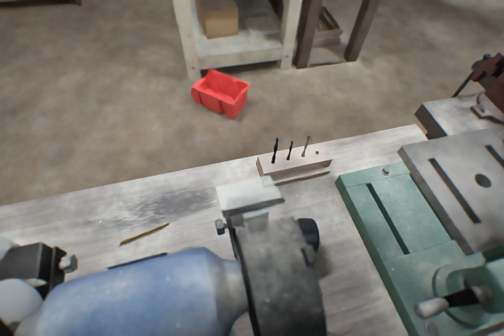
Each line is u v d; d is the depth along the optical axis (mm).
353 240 536
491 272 328
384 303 479
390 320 465
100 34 2202
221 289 307
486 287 333
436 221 530
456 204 361
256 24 2028
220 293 304
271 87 2001
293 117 1858
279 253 288
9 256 357
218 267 325
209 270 310
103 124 1723
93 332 269
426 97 2052
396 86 2097
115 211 536
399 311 463
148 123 1750
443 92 2095
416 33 2509
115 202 546
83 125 1709
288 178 584
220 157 1647
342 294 482
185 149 1662
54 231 508
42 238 500
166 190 567
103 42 2151
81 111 1768
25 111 1738
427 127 714
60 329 267
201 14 1882
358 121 1877
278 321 270
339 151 650
